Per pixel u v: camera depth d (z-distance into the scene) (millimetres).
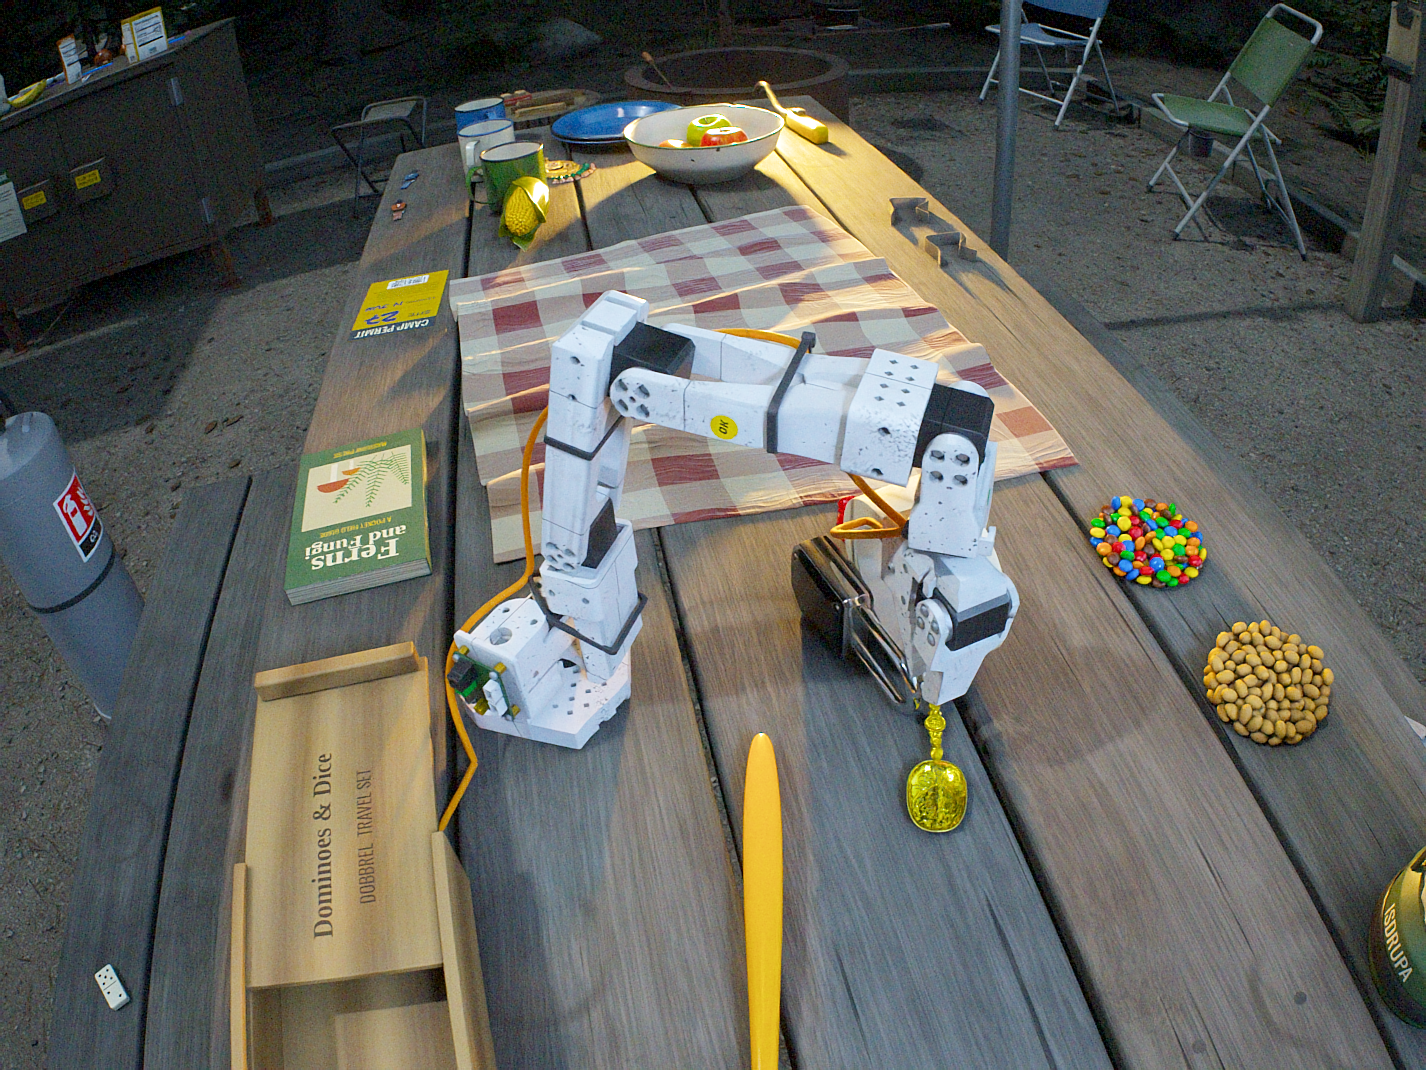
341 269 3050
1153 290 2557
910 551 430
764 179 1249
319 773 482
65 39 2452
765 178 1252
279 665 610
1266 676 510
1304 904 415
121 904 781
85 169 2546
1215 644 566
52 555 1247
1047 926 435
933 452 368
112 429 2384
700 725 1492
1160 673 554
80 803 1388
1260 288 2587
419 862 438
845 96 3047
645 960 441
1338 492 1811
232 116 3054
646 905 466
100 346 2858
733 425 391
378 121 3159
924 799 502
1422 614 1508
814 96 2895
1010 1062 381
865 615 550
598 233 1133
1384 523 1720
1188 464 714
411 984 427
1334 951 389
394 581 667
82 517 1296
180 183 2750
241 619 1098
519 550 683
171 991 711
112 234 2786
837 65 3073
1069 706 542
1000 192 2060
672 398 393
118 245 2819
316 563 664
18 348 2956
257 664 611
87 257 2807
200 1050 667
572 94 2796
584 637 526
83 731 1519
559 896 472
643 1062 399
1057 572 631
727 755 538
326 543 681
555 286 964
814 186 1220
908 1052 392
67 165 2566
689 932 453
